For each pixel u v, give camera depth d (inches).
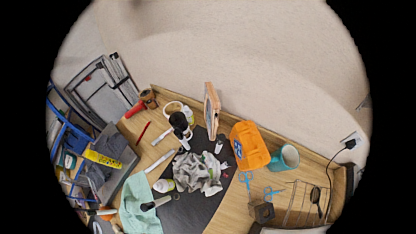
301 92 6.62
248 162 7.50
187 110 12.22
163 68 14.66
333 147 6.61
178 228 5.96
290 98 7.83
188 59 10.97
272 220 5.87
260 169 10.41
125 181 8.60
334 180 5.57
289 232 2.89
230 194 8.79
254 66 7.82
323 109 5.76
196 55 10.00
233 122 14.30
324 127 6.63
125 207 5.69
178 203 8.01
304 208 5.42
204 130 14.21
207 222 6.68
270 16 3.81
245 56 7.55
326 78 4.03
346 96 2.95
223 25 6.13
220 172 10.20
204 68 10.98
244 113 13.34
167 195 8.39
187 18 6.61
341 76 2.67
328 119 5.77
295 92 7.06
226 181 9.77
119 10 6.10
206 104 9.07
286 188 8.21
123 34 11.30
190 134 13.78
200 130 14.21
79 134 13.51
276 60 6.24
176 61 12.12
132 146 12.13
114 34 12.06
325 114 5.83
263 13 3.89
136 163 10.17
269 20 4.10
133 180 8.97
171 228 5.84
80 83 14.66
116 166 7.61
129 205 6.02
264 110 10.98
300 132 9.65
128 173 8.98
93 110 23.07
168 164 10.95
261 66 7.44
